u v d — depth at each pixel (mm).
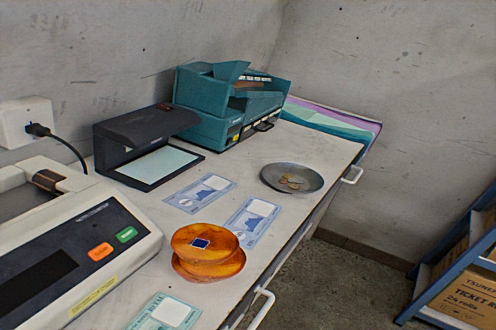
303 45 1321
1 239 421
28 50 577
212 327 491
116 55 737
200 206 713
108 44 705
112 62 737
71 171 557
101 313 482
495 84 1132
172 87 957
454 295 1265
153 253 555
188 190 753
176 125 743
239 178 826
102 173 743
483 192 1328
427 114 1266
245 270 589
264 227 689
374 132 1202
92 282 453
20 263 414
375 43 1216
